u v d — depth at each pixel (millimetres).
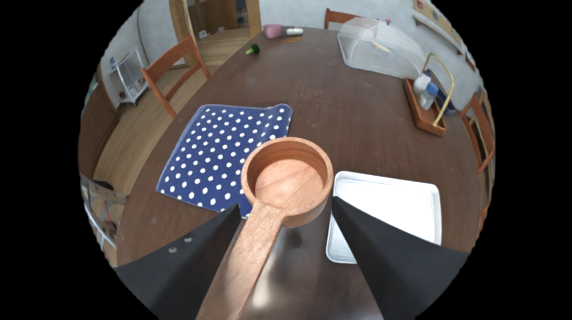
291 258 210
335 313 157
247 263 65
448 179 257
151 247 205
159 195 262
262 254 67
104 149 1334
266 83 434
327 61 505
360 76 455
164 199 258
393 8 953
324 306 166
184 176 277
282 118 325
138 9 877
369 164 289
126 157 1241
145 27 1439
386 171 280
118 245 185
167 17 1385
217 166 289
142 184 274
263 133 316
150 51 1907
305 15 1337
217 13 2857
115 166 1181
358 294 171
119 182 1079
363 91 411
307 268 201
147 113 1596
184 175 278
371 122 347
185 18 1553
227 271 62
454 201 227
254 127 336
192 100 413
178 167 287
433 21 764
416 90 390
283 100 390
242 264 64
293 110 370
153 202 254
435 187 231
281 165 120
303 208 80
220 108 372
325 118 354
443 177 262
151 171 291
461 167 269
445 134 328
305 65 487
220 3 2621
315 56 526
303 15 1342
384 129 335
